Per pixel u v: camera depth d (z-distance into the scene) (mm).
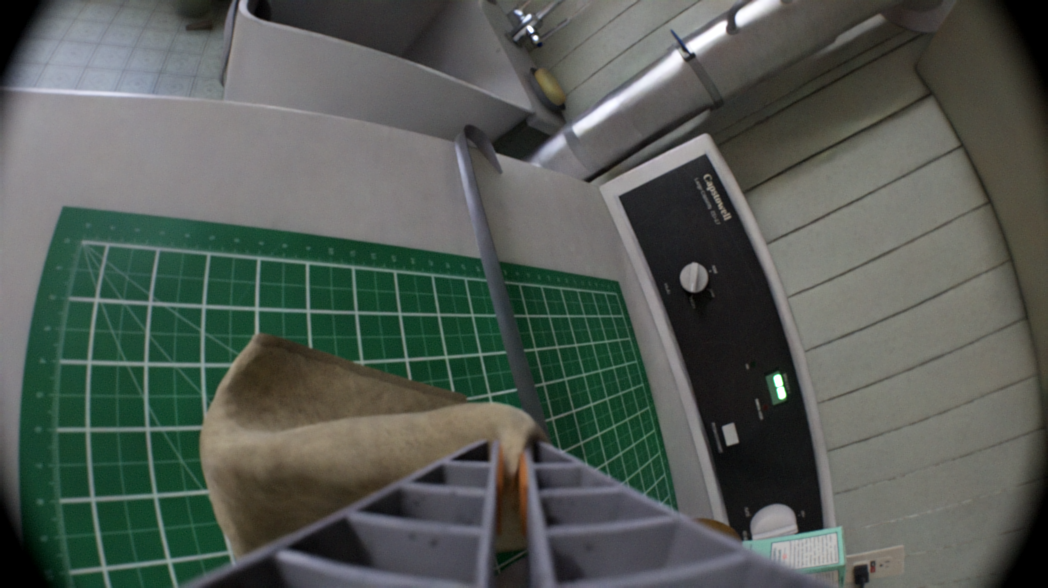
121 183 87
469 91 454
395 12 691
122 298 80
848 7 219
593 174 520
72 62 416
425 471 67
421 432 93
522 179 331
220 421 90
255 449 81
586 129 473
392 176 216
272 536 87
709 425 392
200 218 117
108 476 56
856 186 343
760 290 364
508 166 322
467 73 665
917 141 264
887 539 286
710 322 396
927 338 281
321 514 96
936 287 270
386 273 184
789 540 205
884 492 306
